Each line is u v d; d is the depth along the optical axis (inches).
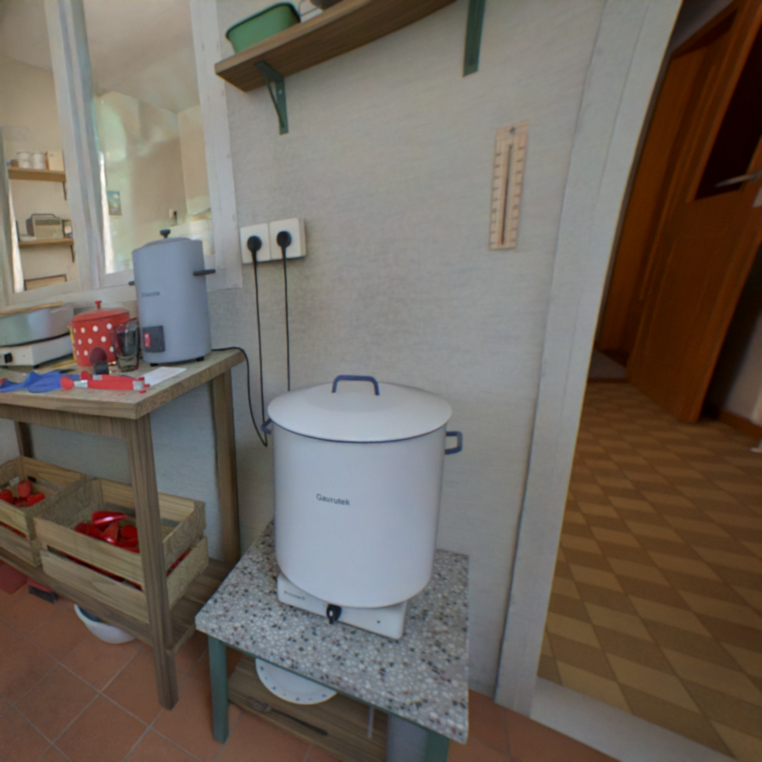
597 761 32.96
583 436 82.84
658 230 120.37
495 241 30.15
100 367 44.30
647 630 42.61
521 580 34.05
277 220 42.15
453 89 29.82
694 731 34.69
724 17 100.89
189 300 42.20
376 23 29.73
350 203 37.04
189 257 41.44
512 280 30.28
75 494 61.48
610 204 26.03
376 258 36.77
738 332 80.66
